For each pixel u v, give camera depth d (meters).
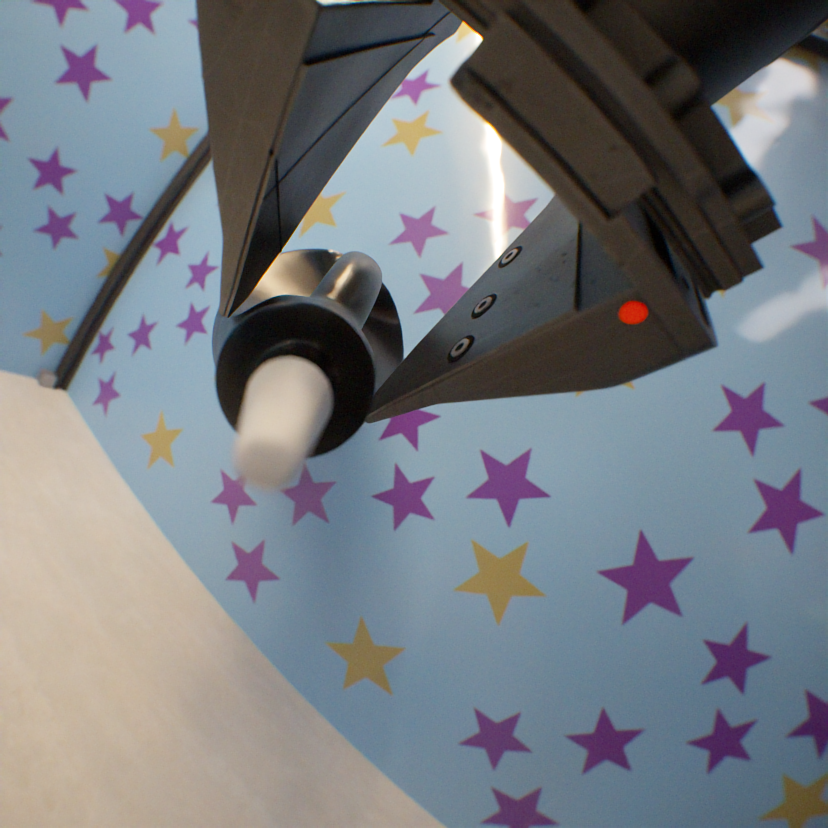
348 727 0.273
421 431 0.295
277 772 0.212
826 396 0.194
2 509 0.252
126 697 0.199
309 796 0.207
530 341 0.067
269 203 0.072
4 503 0.258
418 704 0.259
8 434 0.325
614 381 0.065
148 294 0.439
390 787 0.246
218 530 0.345
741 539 0.204
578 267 0.067
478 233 0.305
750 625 0.191
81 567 0.263
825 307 0.200
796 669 0.173
